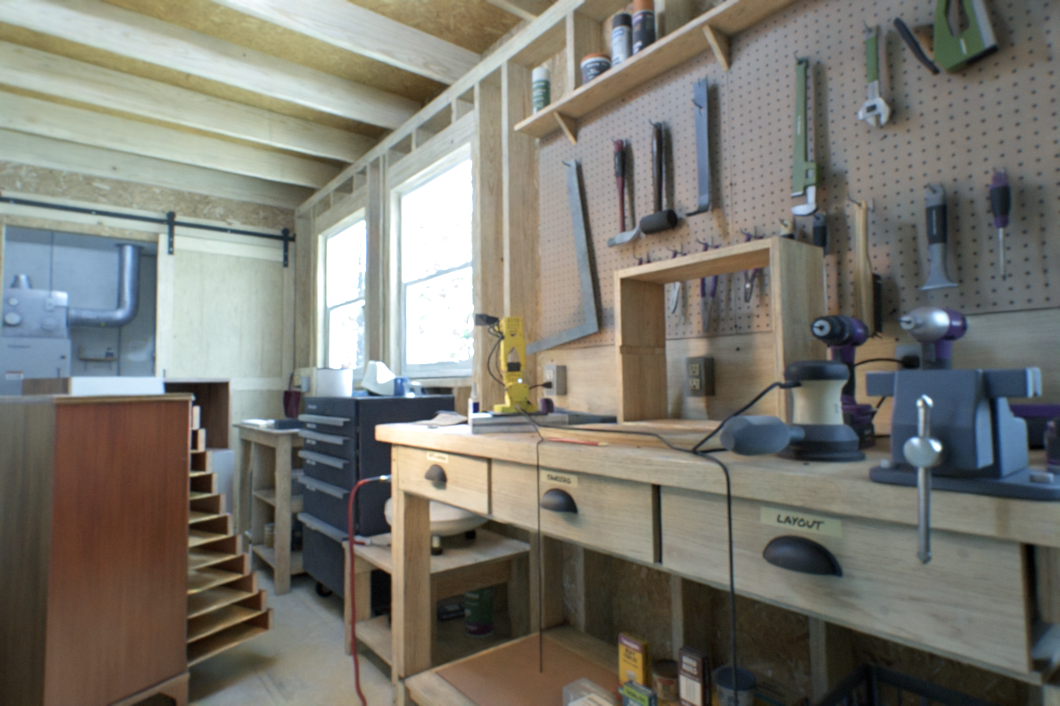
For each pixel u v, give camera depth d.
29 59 2.737
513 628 2.079
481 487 1.336
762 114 1.490
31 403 1.595
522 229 2.431
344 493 2.407
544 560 1.990
